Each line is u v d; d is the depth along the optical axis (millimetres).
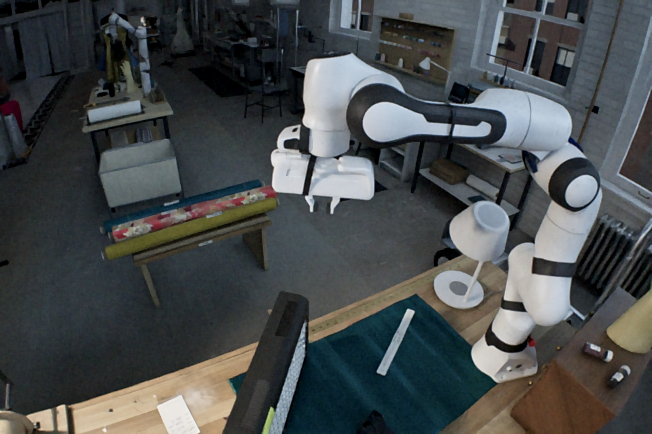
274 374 662
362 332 1085
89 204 3170
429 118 504
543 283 733
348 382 935
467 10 3034
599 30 2064
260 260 2613
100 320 2064
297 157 675
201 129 4906
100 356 1843
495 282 1304
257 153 4285
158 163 2481
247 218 2357
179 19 9982
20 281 2224
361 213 3323
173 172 2581
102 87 3663
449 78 3524
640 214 2189
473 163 3593
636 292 2333
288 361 706
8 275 2252
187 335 2067
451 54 3363
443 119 506
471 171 3646
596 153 2416
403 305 1188
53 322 1980
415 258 2833
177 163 2592
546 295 723
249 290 2433
